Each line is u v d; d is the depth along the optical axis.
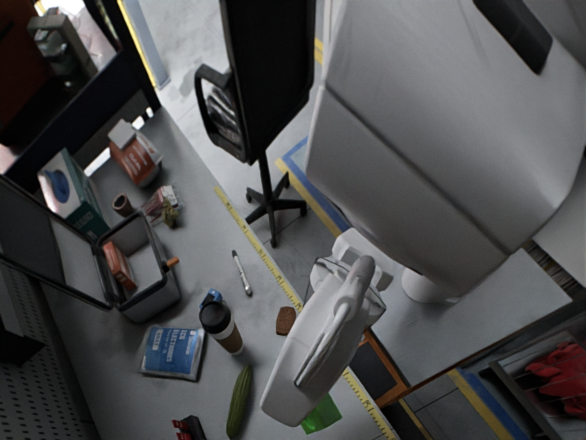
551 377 0.835
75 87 0.512
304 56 0.822
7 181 0.337
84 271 0.404
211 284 0.448
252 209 1.500
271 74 0.801
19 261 0.301
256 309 0.419
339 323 0.060
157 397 0.452
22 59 0.504
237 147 0.984
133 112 0.533
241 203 1.525
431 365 0.395
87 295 0.376
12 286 0.528
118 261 0.438
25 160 0.516
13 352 0.409
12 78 0.516
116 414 0.472
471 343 0.384
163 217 0.464
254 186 1.514
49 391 0.465
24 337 0.396
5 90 0.523
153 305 0.436
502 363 0.939
